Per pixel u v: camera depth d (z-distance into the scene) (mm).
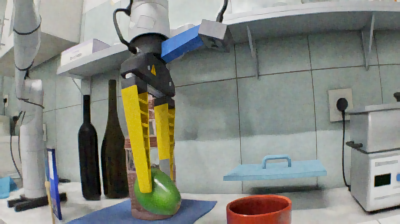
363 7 506
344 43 667
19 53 492
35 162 610
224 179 580
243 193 773
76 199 735
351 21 583
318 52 698
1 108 1454
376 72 626
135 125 316
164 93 413
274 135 744
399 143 383
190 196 791
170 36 392
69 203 679
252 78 772
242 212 307
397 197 379
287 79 733
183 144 850
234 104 790
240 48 787
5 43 909
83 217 551
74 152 1055
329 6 541
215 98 813
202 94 829
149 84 368
